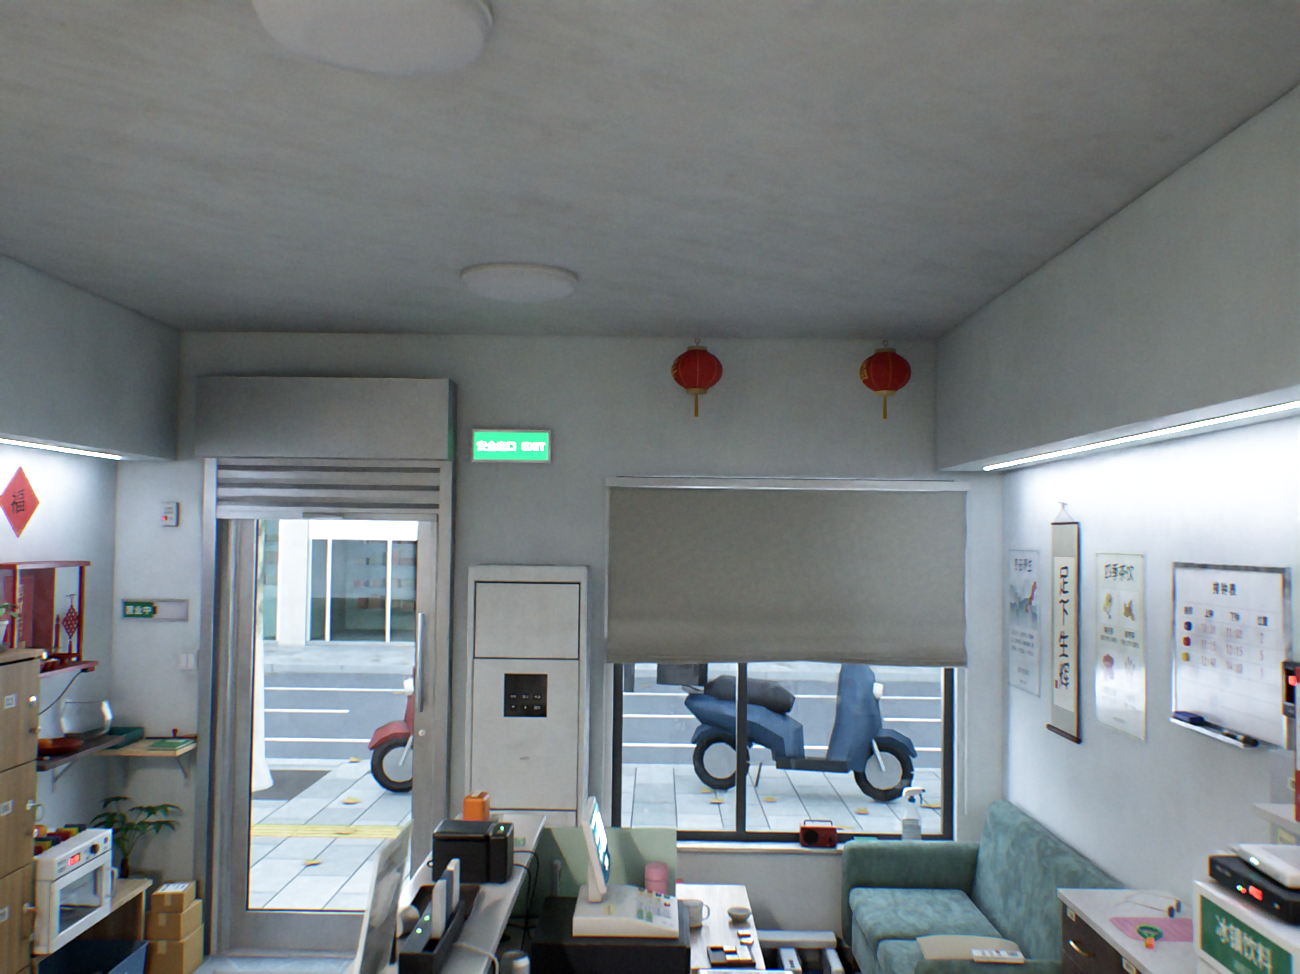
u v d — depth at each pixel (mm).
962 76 2180
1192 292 2620
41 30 2032
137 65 2180
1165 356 2756
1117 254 3054
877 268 3735
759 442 5038
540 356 5063
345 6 1789
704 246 3481
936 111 2360
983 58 2097
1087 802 3983
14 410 3781
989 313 4239
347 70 2190
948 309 4383
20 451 4294
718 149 2609
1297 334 2185
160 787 5007
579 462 5043
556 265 3752
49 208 3162
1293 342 2199
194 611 5035
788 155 2643
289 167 2778
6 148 2666
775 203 3024
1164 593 3398
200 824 4912
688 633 4966
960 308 4361
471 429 5030
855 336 4994
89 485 4817
